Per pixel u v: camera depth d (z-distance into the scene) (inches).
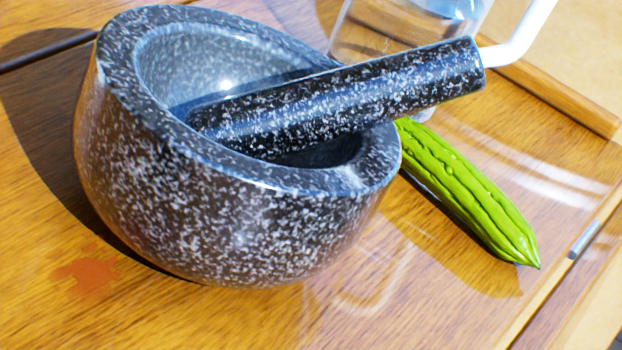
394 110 30.10
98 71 28.46
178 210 27.63
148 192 27.73
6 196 30.08
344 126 30.12
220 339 28.92
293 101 29.95
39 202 30.38
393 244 34.96
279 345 29.56
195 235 27.85
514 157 42.12
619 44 54.08
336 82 30.02
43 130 32.85
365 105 29.92
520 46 41.21
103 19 38.85
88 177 28.91
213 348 28.57
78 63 36.19
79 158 29.17
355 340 30.83
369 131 30.87
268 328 29.91
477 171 36.96
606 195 42.54
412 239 35.55
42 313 27.33
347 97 29.88
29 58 35.59
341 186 28.28
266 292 30.99
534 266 35.91
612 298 63.24
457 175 36.71
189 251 28.17
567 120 46.20
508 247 35.83
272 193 27.28
